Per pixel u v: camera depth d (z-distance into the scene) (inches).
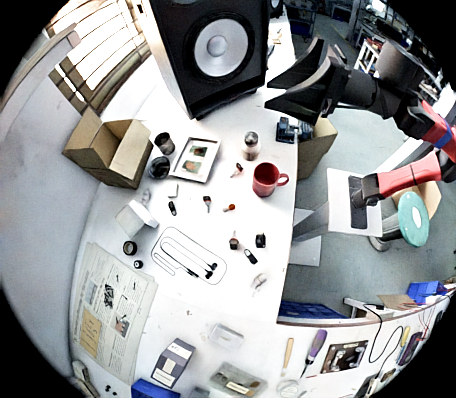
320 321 18.62
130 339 16.26
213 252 20.42
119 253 21.23
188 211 22.69
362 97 6.58
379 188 14.36
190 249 20.78
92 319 17.19
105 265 20.39
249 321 16.92
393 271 40.99
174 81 20.28
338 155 60.07
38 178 13.88
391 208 49.58
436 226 41.86
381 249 44.16
